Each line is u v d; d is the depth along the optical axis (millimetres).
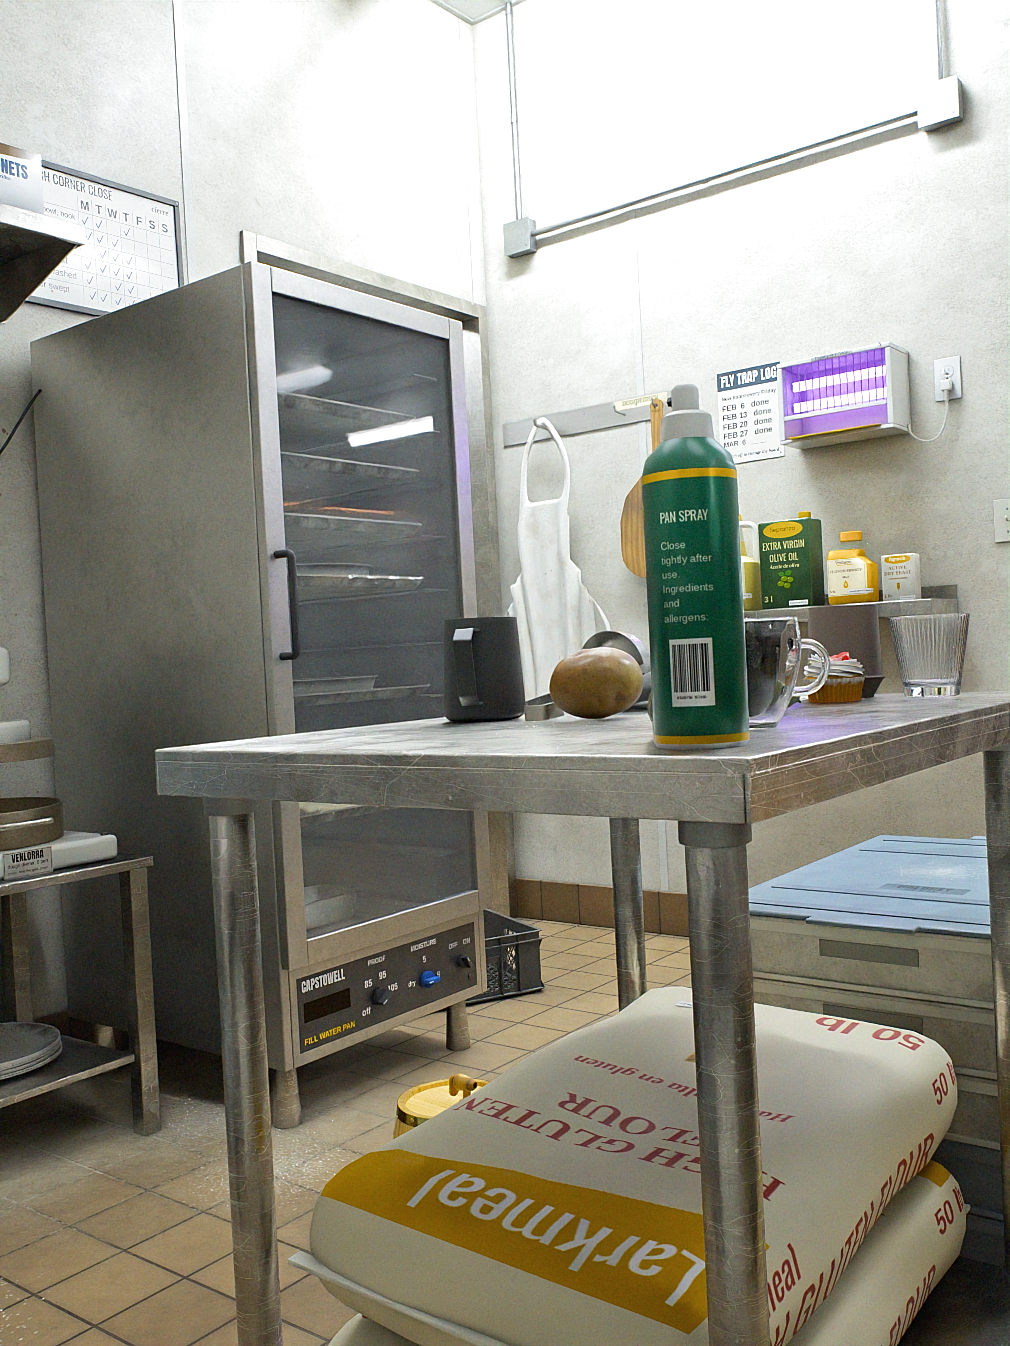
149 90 3143
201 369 2436
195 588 2478
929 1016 1484
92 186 2993
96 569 2689
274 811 2359
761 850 3683
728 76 3636
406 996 2653
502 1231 970
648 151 3816
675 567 807
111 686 2674
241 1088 1097
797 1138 1107
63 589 2772
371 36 3817
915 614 3141
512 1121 1161
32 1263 1918
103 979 2743
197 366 2443
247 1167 1098
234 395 2377
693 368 3752
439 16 4085
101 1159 2317
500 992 3257
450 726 1233
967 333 3242
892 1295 1160
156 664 2570
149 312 2531
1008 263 3171
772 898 1692
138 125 3113
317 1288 1796
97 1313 1758
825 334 3486
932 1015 1481
